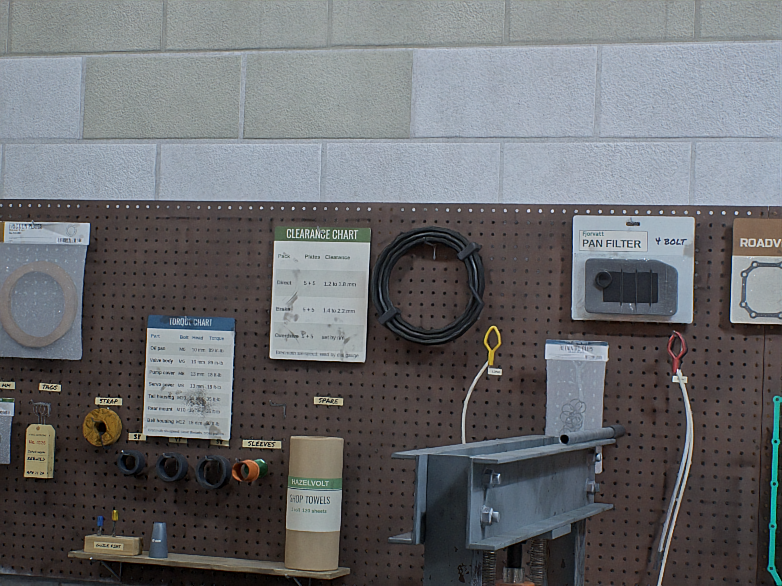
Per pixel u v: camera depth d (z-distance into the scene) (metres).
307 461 3.599
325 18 3.801
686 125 3.532
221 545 3.787
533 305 3.586
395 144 3.734
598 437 3.274
